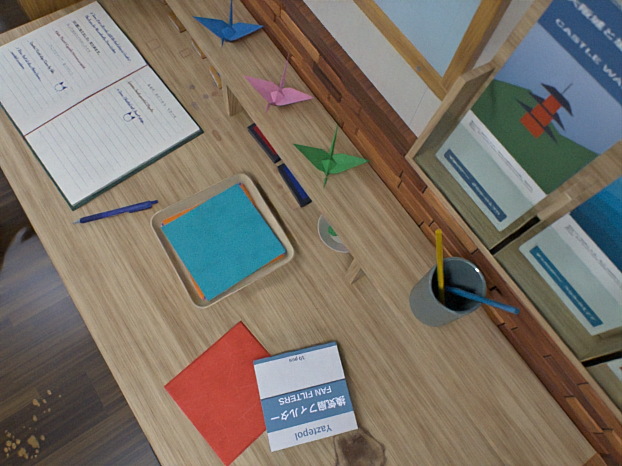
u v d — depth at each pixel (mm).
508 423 636
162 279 799
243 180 863
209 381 749
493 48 445
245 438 725
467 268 618
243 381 753
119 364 748
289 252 823
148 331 768
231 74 794
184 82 936
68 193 830
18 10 1868
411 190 698
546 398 651
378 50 599
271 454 720
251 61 806
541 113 382
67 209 829
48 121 875
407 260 705
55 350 1448
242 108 915
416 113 600
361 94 660
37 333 1461
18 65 906
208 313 785
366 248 706
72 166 847
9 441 1355
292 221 852
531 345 643
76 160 851
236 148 894
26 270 1524
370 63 629
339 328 793
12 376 1414
